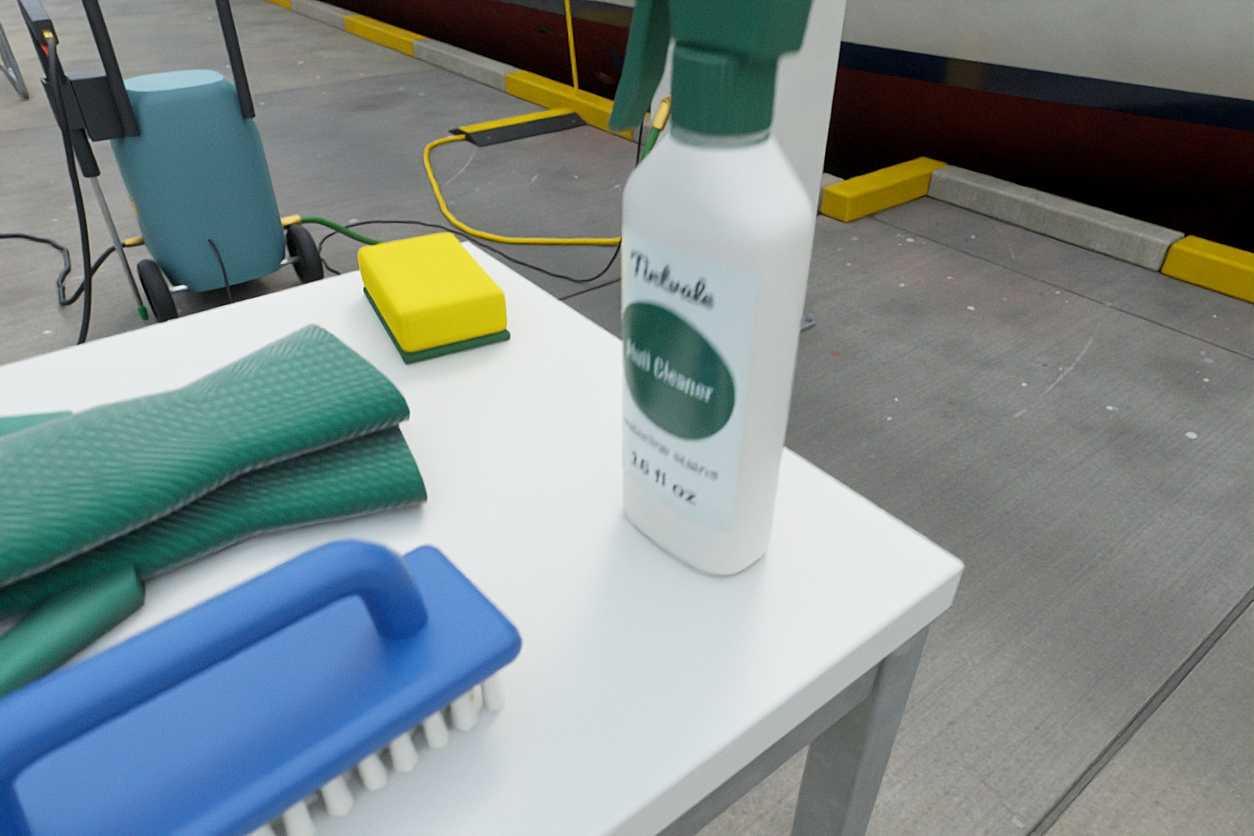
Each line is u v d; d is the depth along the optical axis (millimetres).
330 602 247
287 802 236
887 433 1635
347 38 4937
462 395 469
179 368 492
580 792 272
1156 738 1078
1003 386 1779
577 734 290
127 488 335
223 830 225
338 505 369
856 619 334
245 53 4574
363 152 3113
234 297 2115
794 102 1632
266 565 358
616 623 332
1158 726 1092
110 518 326
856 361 1864
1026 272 2257
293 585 237
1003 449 1593
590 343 518
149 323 1999
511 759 282
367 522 381
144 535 344
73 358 501
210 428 370
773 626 331
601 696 303
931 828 978
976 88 2506
